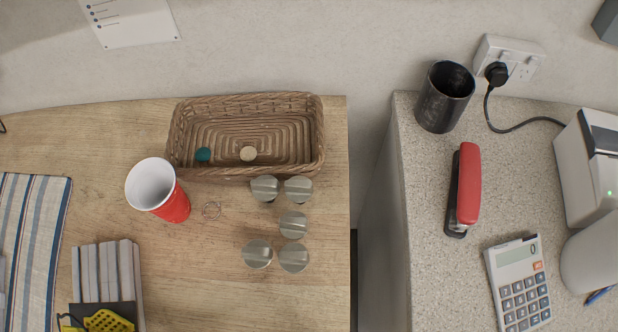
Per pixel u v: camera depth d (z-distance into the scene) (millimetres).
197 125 618
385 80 591
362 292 1078
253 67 575
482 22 450
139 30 489
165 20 474
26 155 614
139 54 541
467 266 462
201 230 527
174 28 490
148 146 603
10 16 400
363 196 1082
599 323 380
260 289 483
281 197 548
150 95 647
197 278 492
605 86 511
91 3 424
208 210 542
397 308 568
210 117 615
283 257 439
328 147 585
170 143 542
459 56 522
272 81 607
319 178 560
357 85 608
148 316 465
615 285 405
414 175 533
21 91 606
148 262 505
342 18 474
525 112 580
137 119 633
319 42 519
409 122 578
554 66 502
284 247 464
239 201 547
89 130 630
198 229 528
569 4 370
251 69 580
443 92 576
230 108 603
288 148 583
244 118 614
